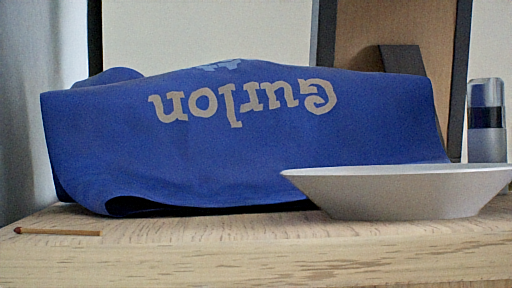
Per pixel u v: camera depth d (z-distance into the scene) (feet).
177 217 2.101
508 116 4.437
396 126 2.523
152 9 4.379
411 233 1.669
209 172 2.401
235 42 4.392
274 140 2.462
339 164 2.459
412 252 1.663
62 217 2.177
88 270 1.644
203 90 2.466
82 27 4.209
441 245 1.665
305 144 2.470
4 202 2.408
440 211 1.855
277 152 2.451
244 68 2.515
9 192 2.477
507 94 4.437
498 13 4.435
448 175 1.790
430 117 2.561
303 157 2.456
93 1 4.692
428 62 3.348
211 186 2.368
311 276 1.657
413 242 1.664
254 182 2.383
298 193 2.297
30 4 2.871
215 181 2.383
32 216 2.225
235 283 1.654
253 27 4.395
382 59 3.249
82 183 2.263
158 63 4.380
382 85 2.531
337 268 1.659
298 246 1.657
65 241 1.657
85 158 2.384
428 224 1.771
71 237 1.718
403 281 1.668
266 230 1.757
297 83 2.511
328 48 3.229
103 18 4.371
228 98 2.472
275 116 2.479
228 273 1.652
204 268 1.651
